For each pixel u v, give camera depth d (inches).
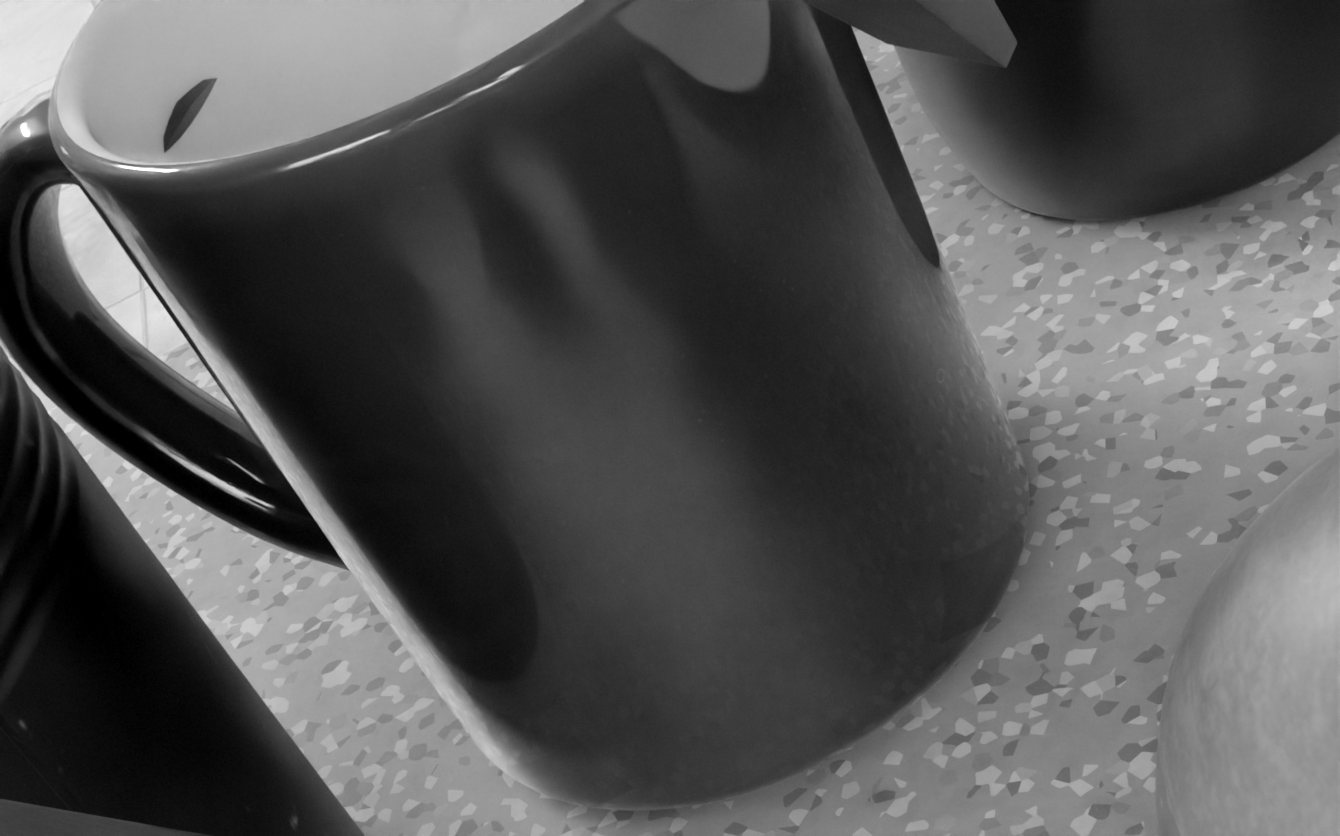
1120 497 12.39
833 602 11.07
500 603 10.70
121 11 10.52
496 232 9.32
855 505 10.90
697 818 11.76
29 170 10.89
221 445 12.40
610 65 9.17
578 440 10.04
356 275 9.36
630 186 9.47
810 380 10.45
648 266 9.69
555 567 10.50
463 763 12.50
